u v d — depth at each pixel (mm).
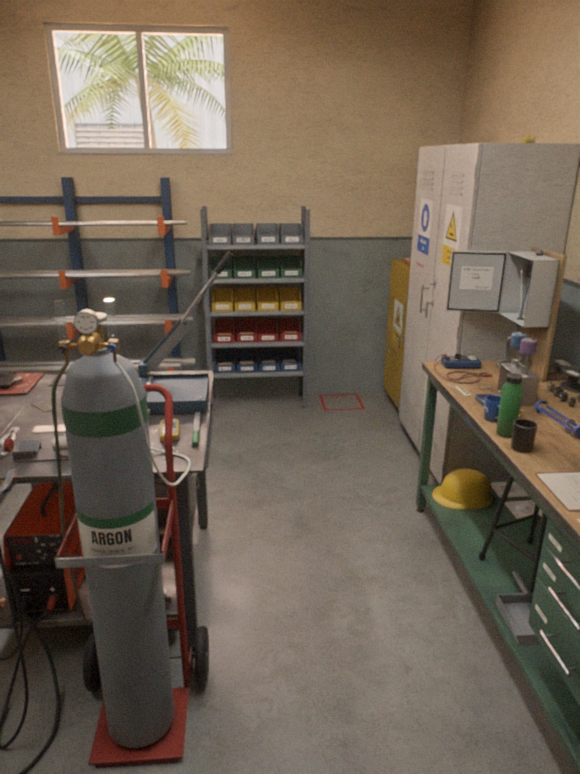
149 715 1870
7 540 2183
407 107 4192
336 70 4070
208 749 1949
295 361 4606
